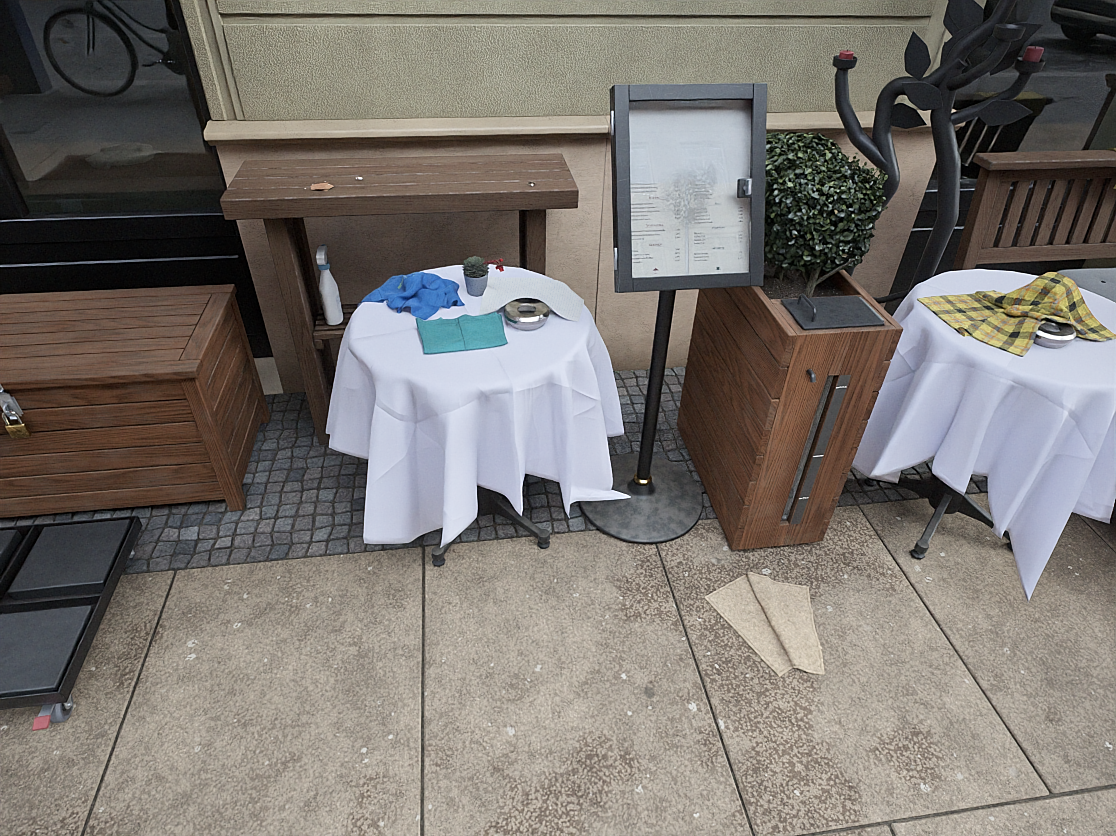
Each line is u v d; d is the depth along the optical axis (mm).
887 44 2317
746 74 2310
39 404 1924
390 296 1860
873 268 2822
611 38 2183
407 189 1999
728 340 2050
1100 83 3464
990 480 1886
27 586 1820
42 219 2476
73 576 1849
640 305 2767
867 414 1871
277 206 1939
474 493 1745
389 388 1610
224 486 2190
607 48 2199
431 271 2009
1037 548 1854
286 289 2135
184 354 1967
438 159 2208
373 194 1962
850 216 1702
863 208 1717
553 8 2108
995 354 1735
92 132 3709
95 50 3486
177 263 2642
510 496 1761
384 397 1622
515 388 1594
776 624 1942
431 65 2155
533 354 1682
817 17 2242
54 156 3753
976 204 2554
